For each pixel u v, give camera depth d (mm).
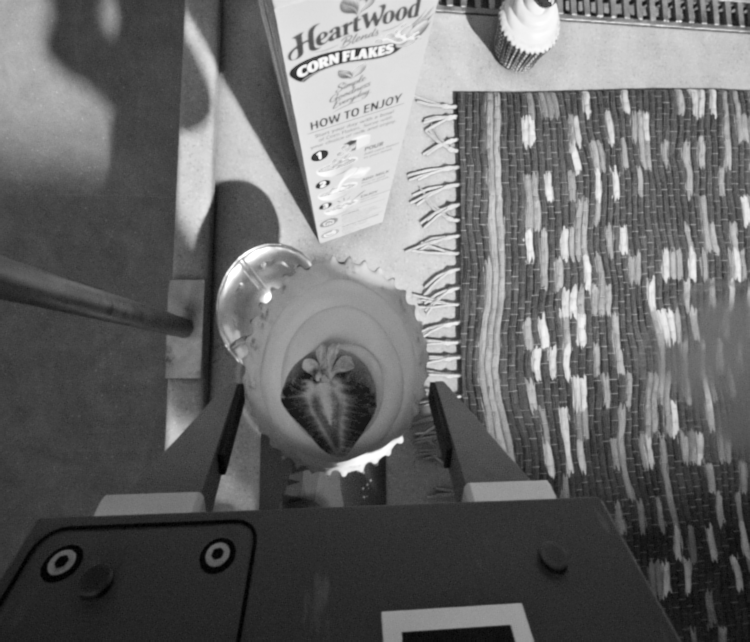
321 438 144
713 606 477
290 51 195
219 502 446
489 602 90
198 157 456
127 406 951
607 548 101
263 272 411
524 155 511
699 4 566
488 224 498
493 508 108
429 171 503
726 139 539
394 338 161
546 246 502
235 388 164
